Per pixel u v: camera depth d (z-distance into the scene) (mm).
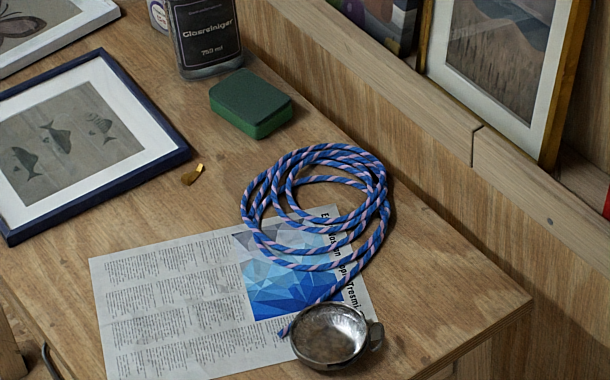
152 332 1386
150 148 1575
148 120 1612
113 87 1663
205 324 1388
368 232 1464
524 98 1306
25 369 2348
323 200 1506
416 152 1648
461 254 1430
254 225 1466
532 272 1543
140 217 1511
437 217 1472
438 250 1437
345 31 1465
